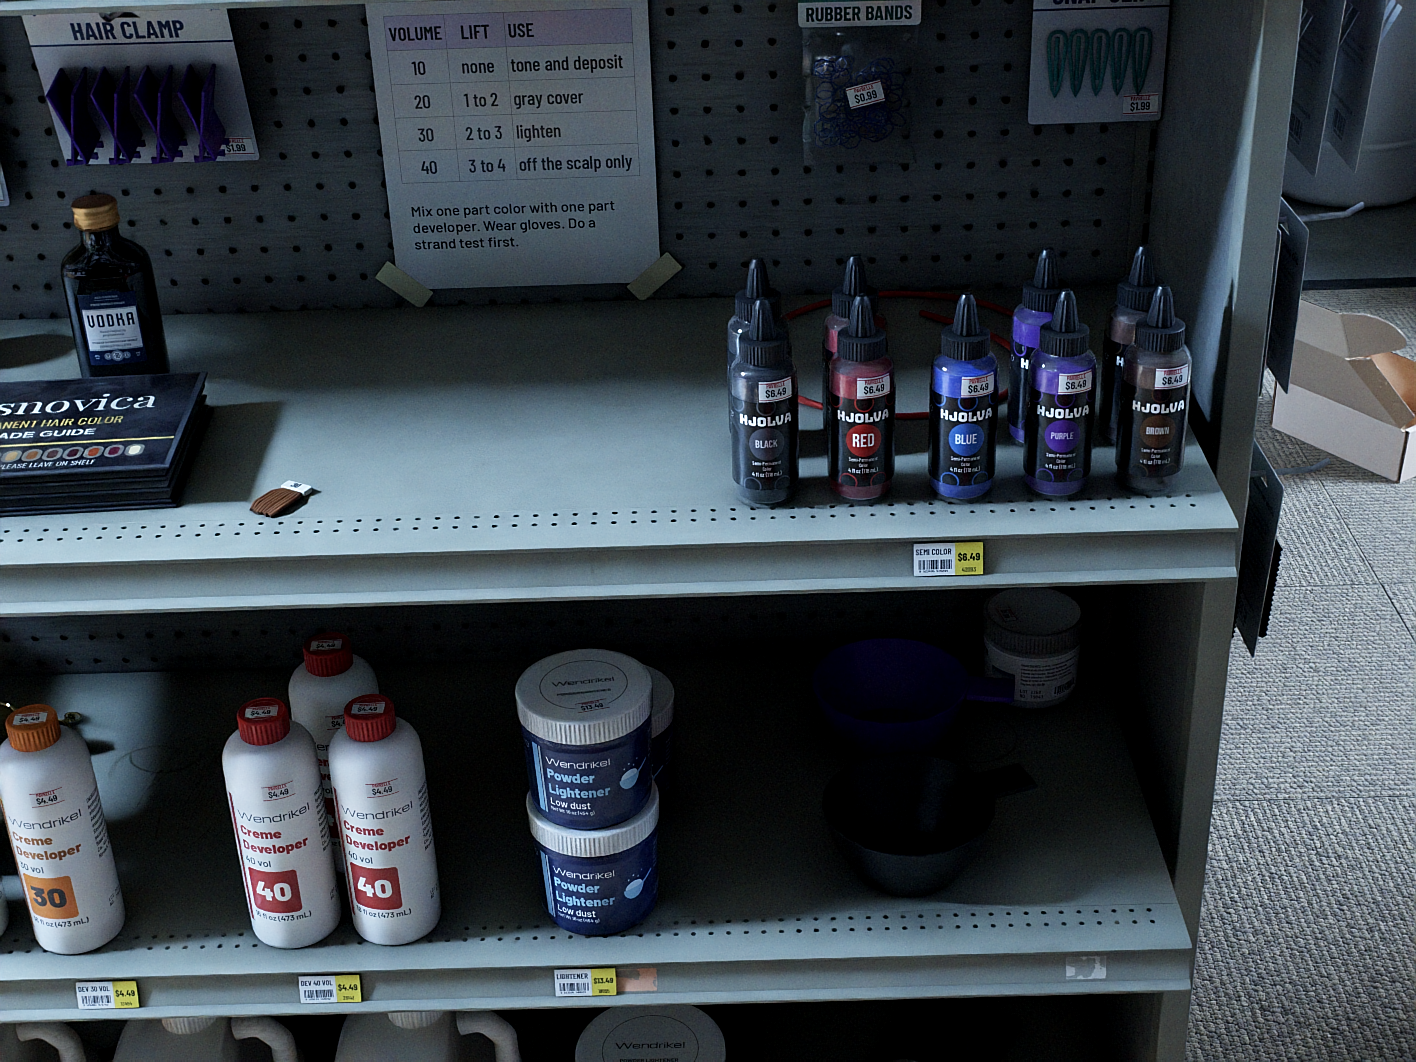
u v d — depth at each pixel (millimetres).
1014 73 1502
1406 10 3944
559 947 1417
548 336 1527
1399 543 2936
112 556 1245
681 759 1614
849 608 1732
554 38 1483
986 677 1601
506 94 1504
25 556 1248
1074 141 1528
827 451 1271
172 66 1457
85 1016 1417
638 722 1353
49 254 1571
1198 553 1244
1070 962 1408
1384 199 4143
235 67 1458
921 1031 1870
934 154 1533
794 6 1477
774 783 1581
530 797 1417
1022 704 1655
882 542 1242
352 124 1521
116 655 1754
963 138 1527
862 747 1579
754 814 1546
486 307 1582
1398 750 2484
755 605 1731
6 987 1418
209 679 1742
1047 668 1634
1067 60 1471
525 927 1438
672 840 1521
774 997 1410
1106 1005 1844
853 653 1653
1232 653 2691
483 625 1740
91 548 1254
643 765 1379
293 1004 1417
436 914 1436
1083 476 1261
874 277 1582
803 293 1589
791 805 1555
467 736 1652
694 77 1503
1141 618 1630
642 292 1582
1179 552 1244
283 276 1581
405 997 1417
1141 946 1399
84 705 1713
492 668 1743
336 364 1493
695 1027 1569
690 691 1700
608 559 1247
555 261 1569
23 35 1487
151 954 1425
